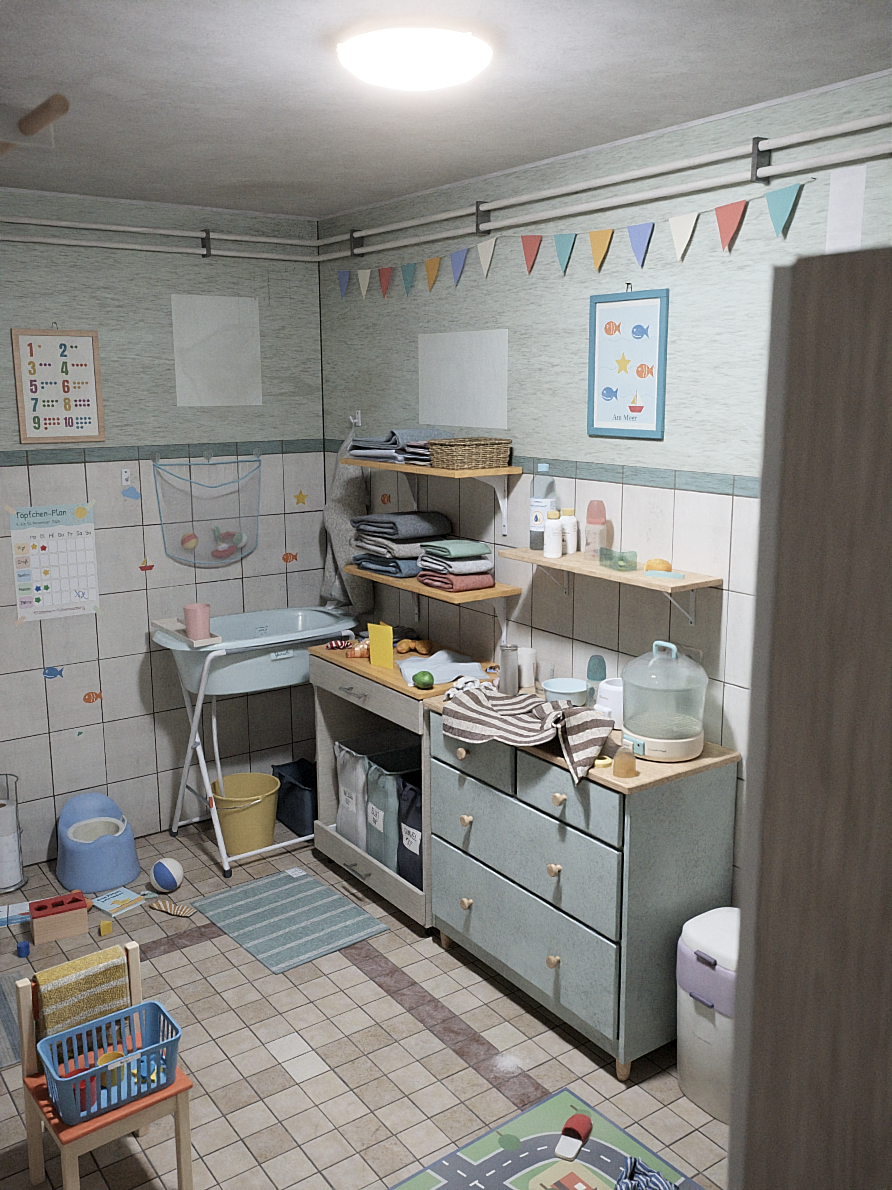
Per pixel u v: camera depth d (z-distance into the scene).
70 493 3.974
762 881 0.741
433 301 3.781
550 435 3.351
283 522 4.496
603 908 2.757
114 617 4.142
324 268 4.377
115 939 3.565
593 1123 2.674
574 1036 3.029
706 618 2.912
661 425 2.949
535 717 3.144
